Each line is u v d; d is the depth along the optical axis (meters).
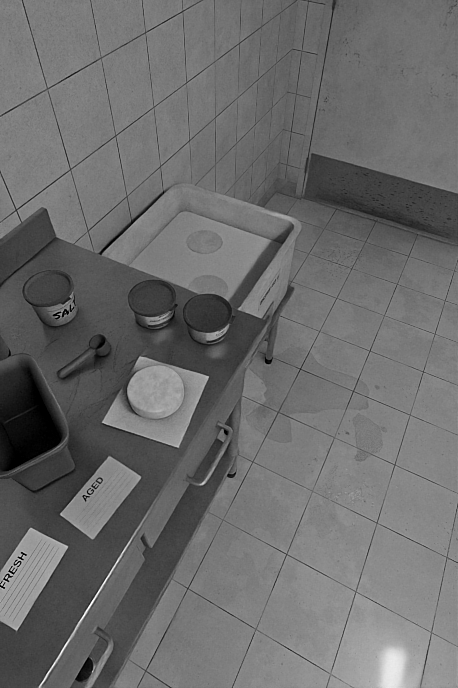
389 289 2.344
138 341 0.994
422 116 2.156
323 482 1.713
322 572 1.524
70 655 0.701
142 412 0.857
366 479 1.723
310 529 1.608
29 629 0.666
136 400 0.863
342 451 1.791
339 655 1.384
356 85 2.194
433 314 2.244
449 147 2.198
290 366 2.035
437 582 1.512
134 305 0.986
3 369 0.788
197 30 1.450
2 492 0.787
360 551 1.567
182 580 1.501
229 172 2.097
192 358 0.969
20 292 1.077
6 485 0.795
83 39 1.060
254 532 1.598
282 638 1.408
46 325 1.017
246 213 1.515
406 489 1.703
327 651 1.389
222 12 1.540
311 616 1.445
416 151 2.283
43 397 0.764
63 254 1.161
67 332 1.006
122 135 1.317
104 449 0.839
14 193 1.051
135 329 1.015
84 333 1.005
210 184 1.965
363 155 2.424
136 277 1.115
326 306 2.262
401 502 1.673
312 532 1.602
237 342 0.998
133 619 1.259
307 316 2.220
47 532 0.748
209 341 0.980
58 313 0.982
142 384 0.884
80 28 1.041
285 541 1.581
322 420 1.873
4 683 0.627
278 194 2.832
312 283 2.359
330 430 1.846
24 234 1.097
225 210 1.548
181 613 1.443
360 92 2.208
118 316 1.037
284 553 1.558
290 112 2.440
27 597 0.688
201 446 0.950
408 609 1.462
